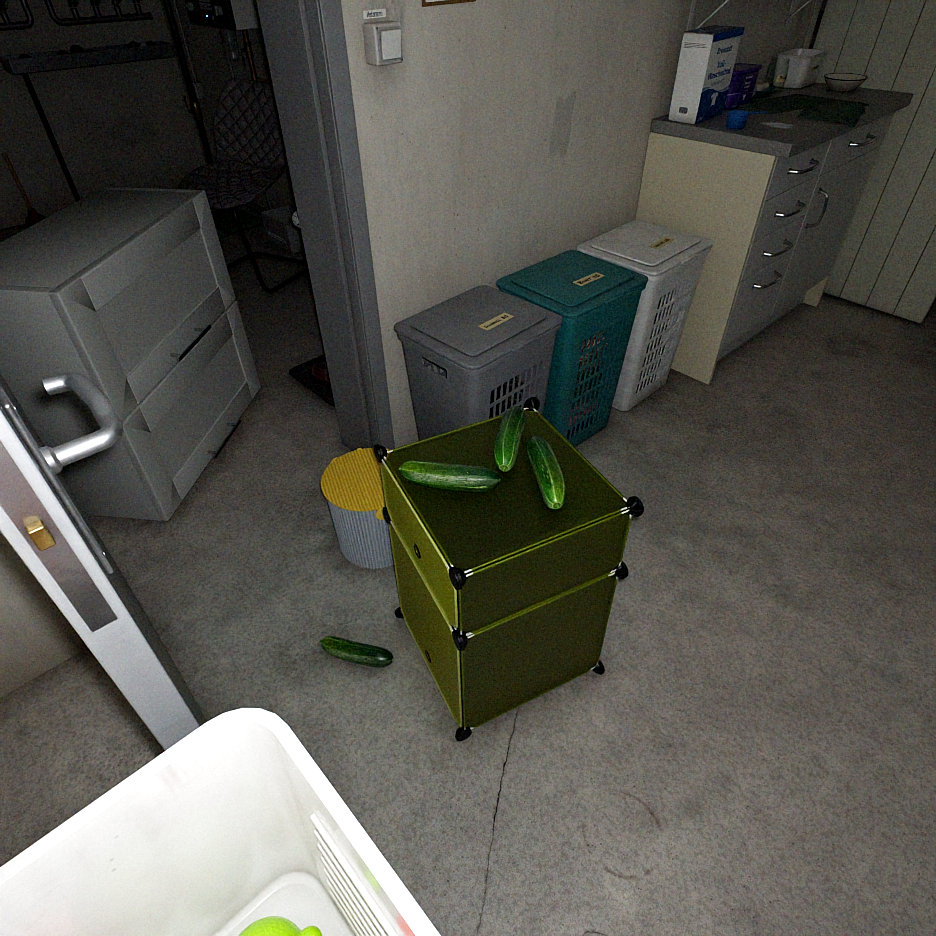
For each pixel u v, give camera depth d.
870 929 1.132
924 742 1.385
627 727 1.417
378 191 1.543
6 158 3.677
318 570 1.780
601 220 2.234
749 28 2.295
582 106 1.893
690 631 1.607
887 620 1.626
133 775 0.494
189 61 3.930
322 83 1.347
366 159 1.480
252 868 0.639
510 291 1.862
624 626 1.621
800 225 2.331
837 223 2.600
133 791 0.488
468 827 1.264
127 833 0.502
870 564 1.768
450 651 1.240
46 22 3.603
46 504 0.477
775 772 1.339
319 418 2.340
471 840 1.247
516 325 1.668
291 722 1.438
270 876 0.667
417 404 1.826
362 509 1.606
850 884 1.184
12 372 1.615
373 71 1.389
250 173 3.098
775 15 2.371
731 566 1.769
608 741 1.393
